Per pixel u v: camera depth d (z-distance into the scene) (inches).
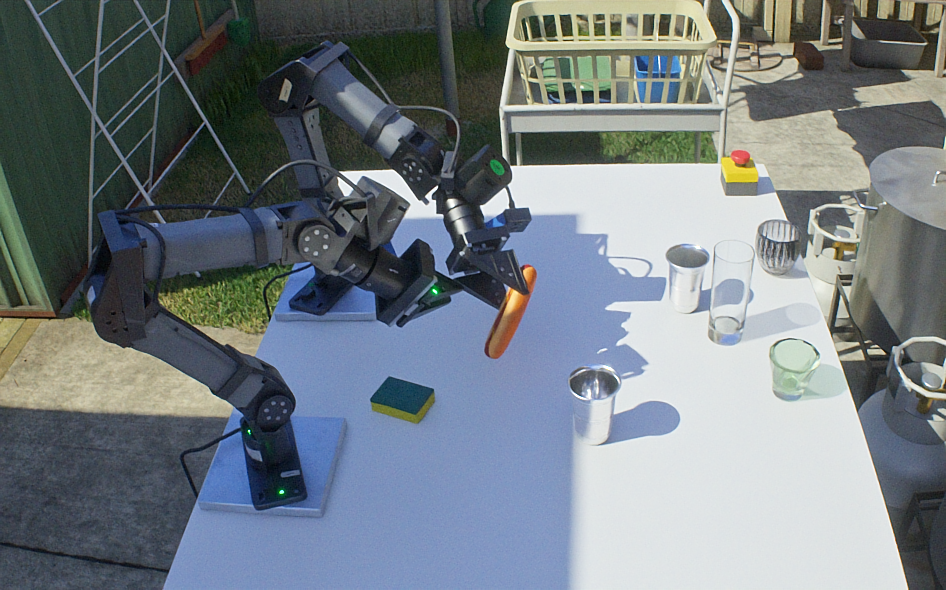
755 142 141.67
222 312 113.66
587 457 46.84
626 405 49.87
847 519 40.83
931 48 176.89
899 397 66.05
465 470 46.91
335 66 51.46
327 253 41.63
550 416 49.77
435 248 65.37
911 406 69.89
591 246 63.79
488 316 58.02
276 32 200.99
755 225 64.28
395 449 48.67
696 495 43.70
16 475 90.87
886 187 74.06
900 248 72.54
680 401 49.65
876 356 78.06
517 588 40.14
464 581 40.77
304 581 41.39
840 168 132.49
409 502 45.33
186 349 40.52
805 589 37.78
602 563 40.84
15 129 107.12
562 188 71.16
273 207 41.34
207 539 43.95
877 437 69.49
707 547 40.81
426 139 52.11
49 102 115.25
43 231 115.02
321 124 160.58
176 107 157.47
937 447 66.40
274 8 197.47
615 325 56.02
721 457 45.67
